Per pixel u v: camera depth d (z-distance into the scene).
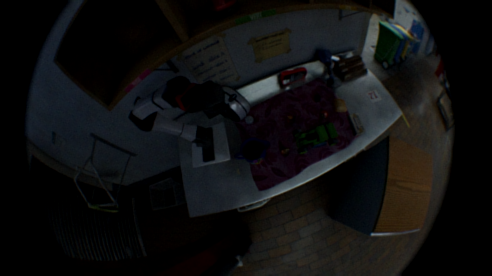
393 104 0.472
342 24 0.486
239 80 0.746
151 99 0.346
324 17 0.456
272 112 0.717
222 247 0.782
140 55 0.370
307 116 0.648
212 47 0.527
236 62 0.636
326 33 0.552
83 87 0.173
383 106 0.503
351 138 0.524
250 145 0.626
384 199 0.367
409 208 0.215
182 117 0.809
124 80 0.299
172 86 0.323
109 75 0.281
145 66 0.260
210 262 0.567
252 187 0.584
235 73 0.694
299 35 0.558
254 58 0.642
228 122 0.773
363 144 0.488
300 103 0.690
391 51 0.982
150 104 0.358
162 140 0.991
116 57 0.315
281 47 0.612
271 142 0.649
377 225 0.319
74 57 0.116
